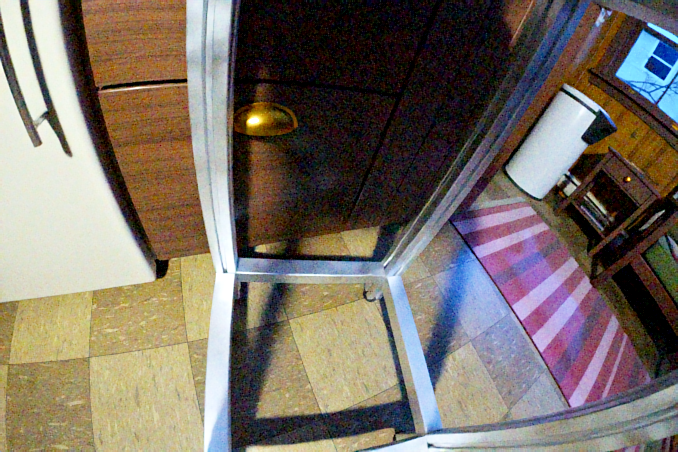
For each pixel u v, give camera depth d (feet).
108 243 1.163
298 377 1.583
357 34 0.950
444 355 1.936
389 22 0.944
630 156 3.736
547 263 3.199
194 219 1.402
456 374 1.837
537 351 2.145
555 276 3.050
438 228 1.423
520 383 1.866
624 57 3.311
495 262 2.870
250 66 0.903
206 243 1.599
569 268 3.307
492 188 4.247
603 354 2.270
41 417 0.810
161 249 1.462
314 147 1.364
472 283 2.566
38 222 0.843
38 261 0.981
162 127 0.930
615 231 3.322
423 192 2.161
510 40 1.188
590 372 2.047
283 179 1.455
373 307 2.100
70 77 0.570
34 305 1.210
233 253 1.344
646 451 1.314
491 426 0.824
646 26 2.560
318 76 1.052
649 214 3.490
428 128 1.570
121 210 1.097
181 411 1.222
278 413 1.391
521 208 4.073
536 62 0.704
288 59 0.941
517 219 3.754
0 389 0.744
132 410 1.113
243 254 2.113
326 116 1.237
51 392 0.940
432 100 1.393
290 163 1.385
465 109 1.547
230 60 0.655
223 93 0.706
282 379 1.547
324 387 1.578
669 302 2.009
